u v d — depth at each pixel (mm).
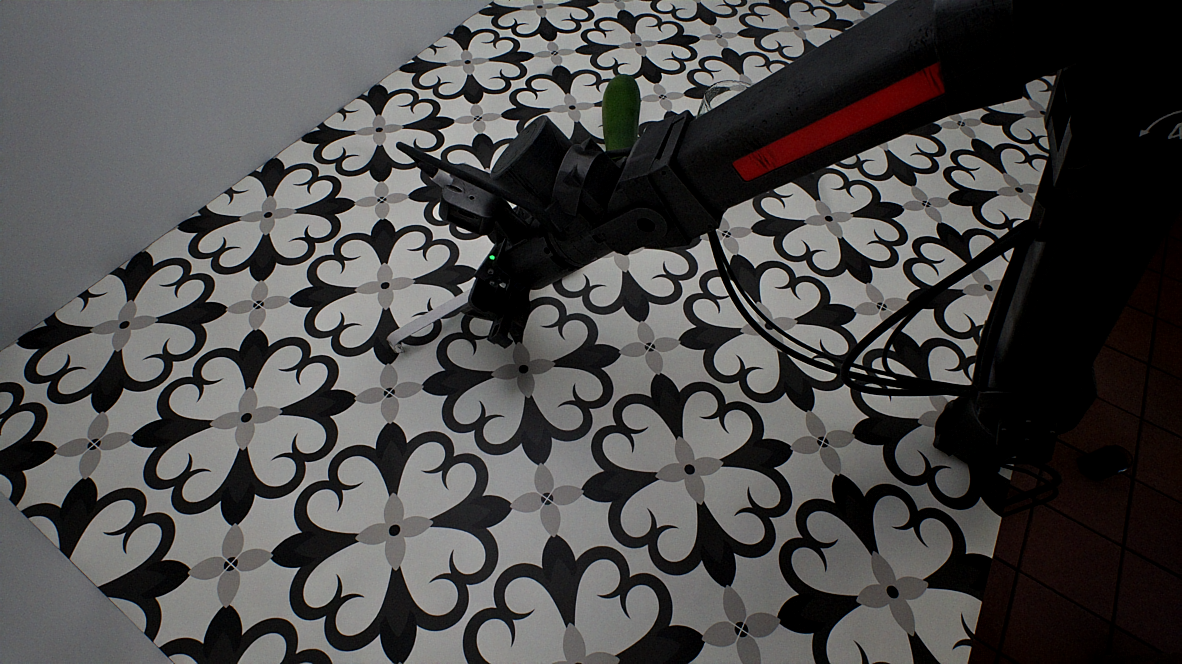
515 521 475
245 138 660
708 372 555
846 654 428
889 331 585
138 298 587
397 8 756
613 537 469
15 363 543
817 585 453
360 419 520
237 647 421
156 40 535
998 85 247
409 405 529
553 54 834
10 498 475
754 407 536
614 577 453
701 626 435
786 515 482
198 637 424
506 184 404
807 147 305
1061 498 1364
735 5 918
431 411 526
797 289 612
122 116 542
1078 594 1250
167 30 539
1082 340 350
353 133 731
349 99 761
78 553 454
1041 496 1365
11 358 546
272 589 443
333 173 691
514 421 523
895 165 721
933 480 501
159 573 447
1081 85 230
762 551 466
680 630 434
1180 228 1854
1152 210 270
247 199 665
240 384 537
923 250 646
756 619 439
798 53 850
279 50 644
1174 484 1389
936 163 725
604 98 720
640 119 759
